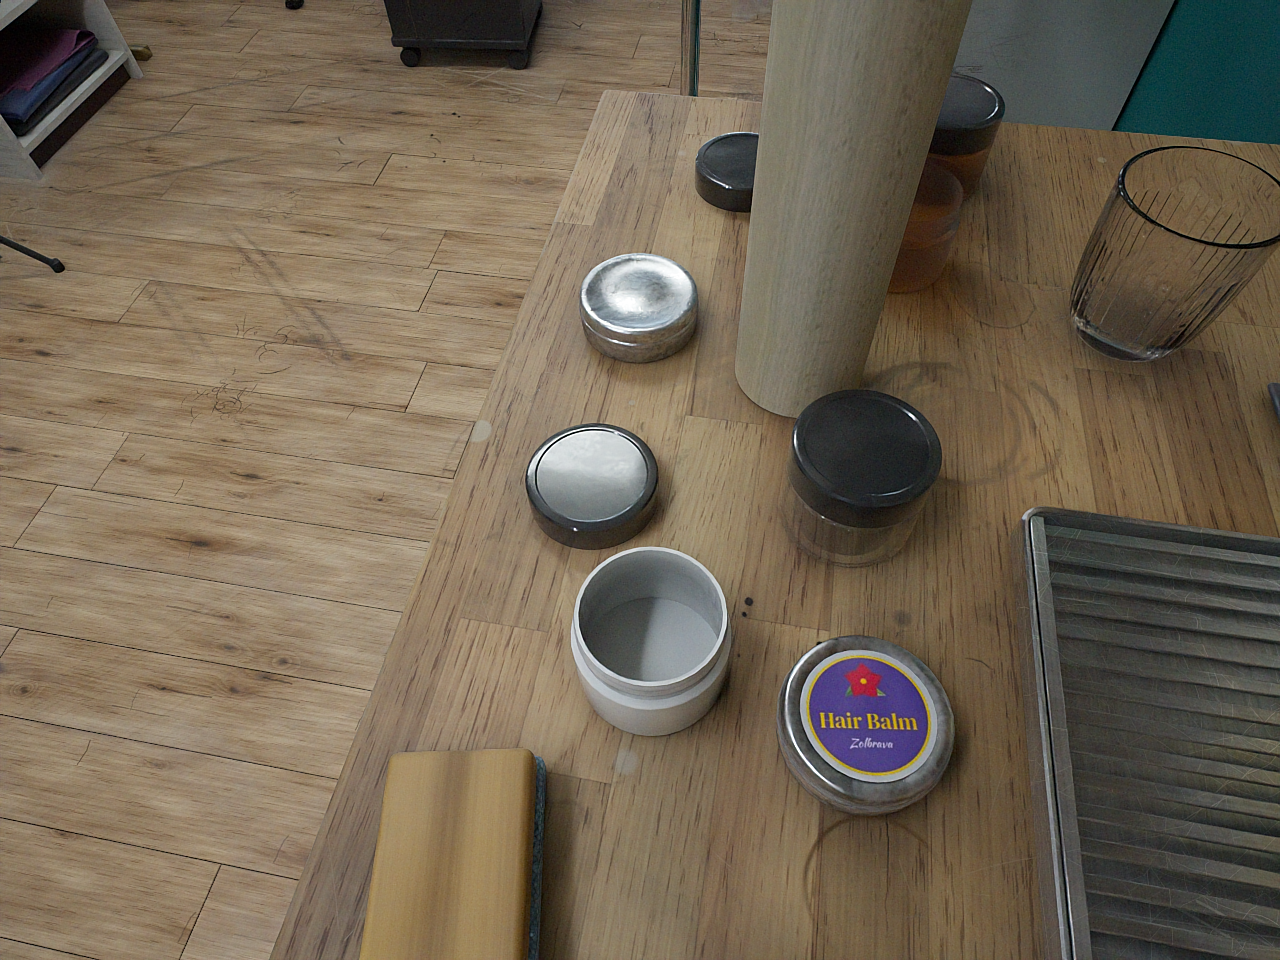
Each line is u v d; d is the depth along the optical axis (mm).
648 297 462
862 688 329
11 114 1992
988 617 372
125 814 1176
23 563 1419
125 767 1214
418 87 2274
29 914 1104
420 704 354
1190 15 1022
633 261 481
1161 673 336
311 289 1807
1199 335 470
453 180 2027
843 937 300
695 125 601
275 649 1318
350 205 1976
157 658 1313
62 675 1300
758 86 2243
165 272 1849
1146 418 436
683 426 439
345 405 1611
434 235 1905
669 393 453
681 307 457
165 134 2166
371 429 1575
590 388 456
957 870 312
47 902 1112
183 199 2002
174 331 1739
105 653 1320
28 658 1318
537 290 502
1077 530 375
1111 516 376
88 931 1091
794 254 355
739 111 610
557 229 536
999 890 308
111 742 1236
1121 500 407
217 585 1387
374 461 1531
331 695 1272
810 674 333
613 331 449
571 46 2385
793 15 284
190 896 1112
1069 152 573
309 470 1522
